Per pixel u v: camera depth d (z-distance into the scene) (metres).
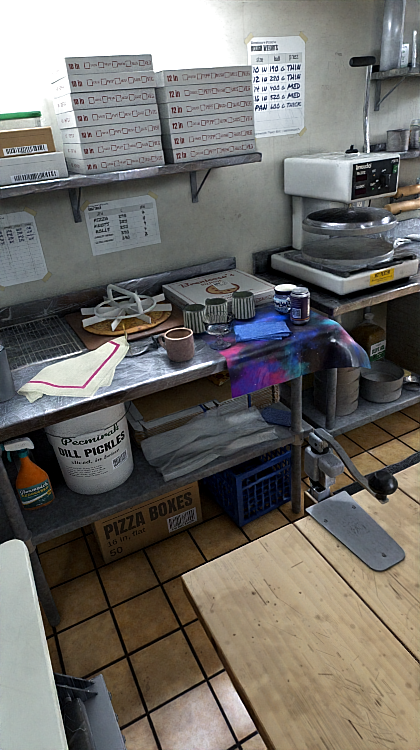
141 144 1.549
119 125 1.494
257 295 1.862
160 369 1.466
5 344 1.748
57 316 1.901
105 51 1.687
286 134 2.117
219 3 1.790
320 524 0.894
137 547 1.962
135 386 1.391
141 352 1.567
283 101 2.051
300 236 2.238
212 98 1.582
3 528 1.552
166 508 1.948
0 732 0.385
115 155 1.527
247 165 2.094
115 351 1.605
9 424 1.265
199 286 2.008
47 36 1.595
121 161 1.538
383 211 2.002
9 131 1.373
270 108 2.037
